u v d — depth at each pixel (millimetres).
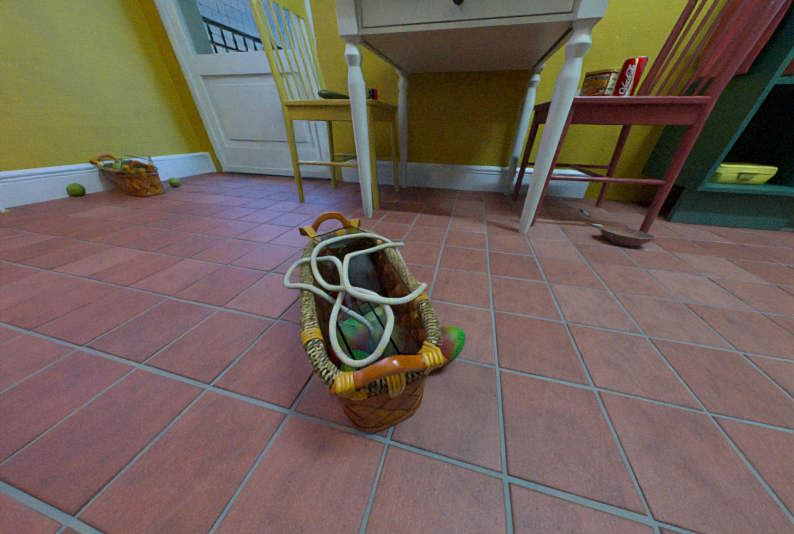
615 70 762
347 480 277
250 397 361
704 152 940
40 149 1180
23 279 615
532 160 1368
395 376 239
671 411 350
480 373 399
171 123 1670
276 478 277
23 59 1104
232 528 243
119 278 624
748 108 808
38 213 1046
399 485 274
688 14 842
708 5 941
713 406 357
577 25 603
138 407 344
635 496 269
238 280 624
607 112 756
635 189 1320
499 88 1234
